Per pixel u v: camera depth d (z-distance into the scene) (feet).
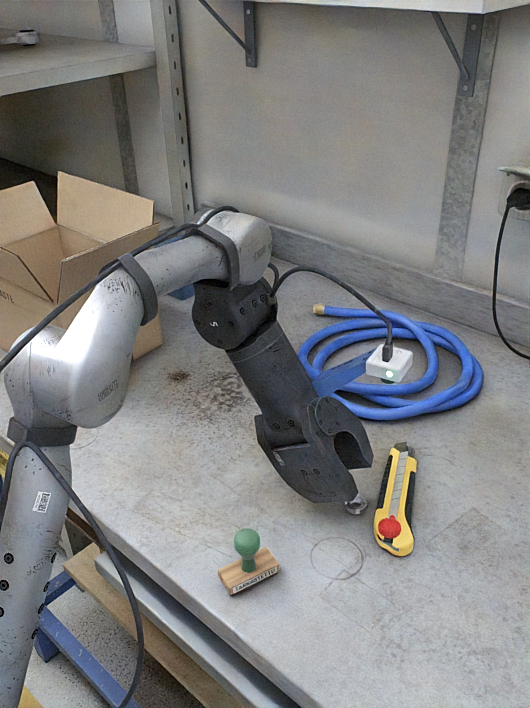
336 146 3.846
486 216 3.389
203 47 4.229
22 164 6.538
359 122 3.670
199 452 2.808
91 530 3.962
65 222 3.664
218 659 2.335
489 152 3.235
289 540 2.392
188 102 4.539
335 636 2.063
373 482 2.632
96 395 1.551
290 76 3.858
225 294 2.100
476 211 3.415
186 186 4.859
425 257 3.751
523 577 2.232
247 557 2.150
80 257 2.797
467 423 2.929
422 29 3.203
